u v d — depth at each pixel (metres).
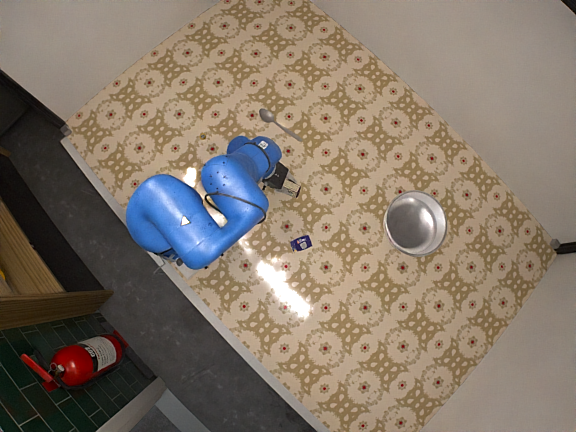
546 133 0.910
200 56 1.249
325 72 1.262
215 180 0.599
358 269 1.134
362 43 1.292
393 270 1.139
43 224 1.718
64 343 1.287
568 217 1.050
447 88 1.122
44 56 0.894
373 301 1.117
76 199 1.894
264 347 1.073
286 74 1.251
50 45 0.882
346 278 1.127
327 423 1.037
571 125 0.816
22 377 0.933
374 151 1.213
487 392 0.939
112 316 1.787
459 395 1.037
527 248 1.179
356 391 1.060
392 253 1.150
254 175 0.711
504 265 1.163
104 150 1.163
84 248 1.846
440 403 1.063
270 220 1.149
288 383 1.055
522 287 1.151
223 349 1.791
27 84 0.918
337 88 1.252
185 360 1.769
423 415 1.053
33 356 1.058
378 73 1.274
